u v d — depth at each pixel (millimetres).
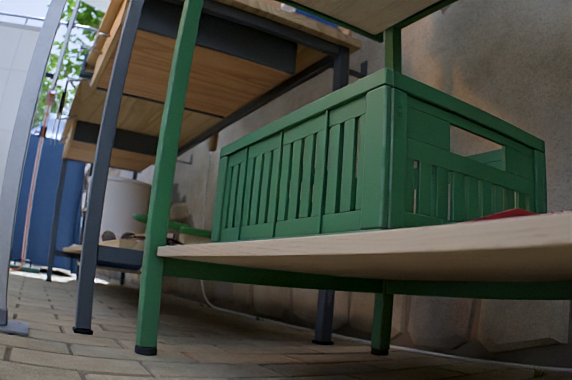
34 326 782
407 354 992
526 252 230
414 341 1079
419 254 280
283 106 1863
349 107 493
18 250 3186
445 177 475
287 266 642
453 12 1130
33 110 751
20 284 1716
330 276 912
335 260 406
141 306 722
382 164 426
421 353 997
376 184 428
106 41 1215
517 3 953
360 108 476
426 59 1196
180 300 2334
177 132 783
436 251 257
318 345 1072
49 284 2073
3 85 2979
